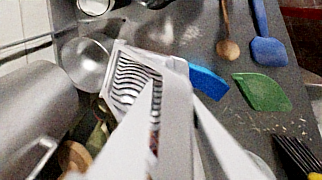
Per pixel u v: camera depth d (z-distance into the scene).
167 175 0.058
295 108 0.208
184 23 0.275
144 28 0.312
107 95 0.116
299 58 0.816
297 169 0.183
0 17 0.234
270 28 0.220
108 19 0.347
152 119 0.086
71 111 0.137
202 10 0.261
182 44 0.277
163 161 0.062
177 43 0.281
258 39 0.218
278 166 0.216
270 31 0.220
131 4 0.326
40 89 0.128
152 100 0.071
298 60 0.817
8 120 0.098
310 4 0.796
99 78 0.275
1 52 0.224
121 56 0.125
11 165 0.086
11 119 0.099
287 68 0.211
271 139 0.219
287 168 0.204
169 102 0.072
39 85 0.131
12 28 0.248
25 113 0.106
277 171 0.216
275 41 0.209
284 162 0.206
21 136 0.096
